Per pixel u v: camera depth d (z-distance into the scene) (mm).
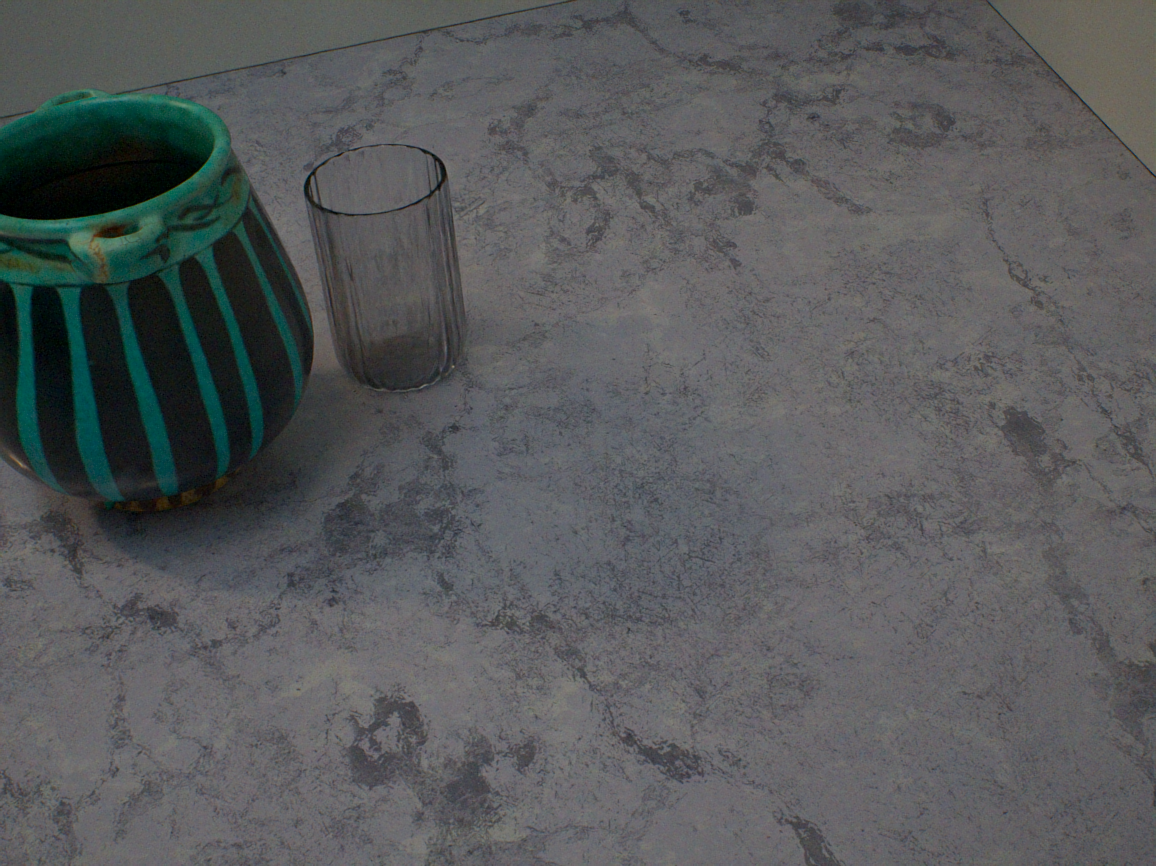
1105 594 978
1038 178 1245
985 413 1085
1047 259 1182
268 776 937
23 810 934
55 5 1376
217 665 993
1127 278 1163
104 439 1005
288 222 1278
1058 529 1014
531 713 952
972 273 1178
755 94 1345
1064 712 925
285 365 1038
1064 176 1244
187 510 1081
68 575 1050
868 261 1196
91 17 1386
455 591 1017
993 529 1018
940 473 1053
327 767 938
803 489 1052
